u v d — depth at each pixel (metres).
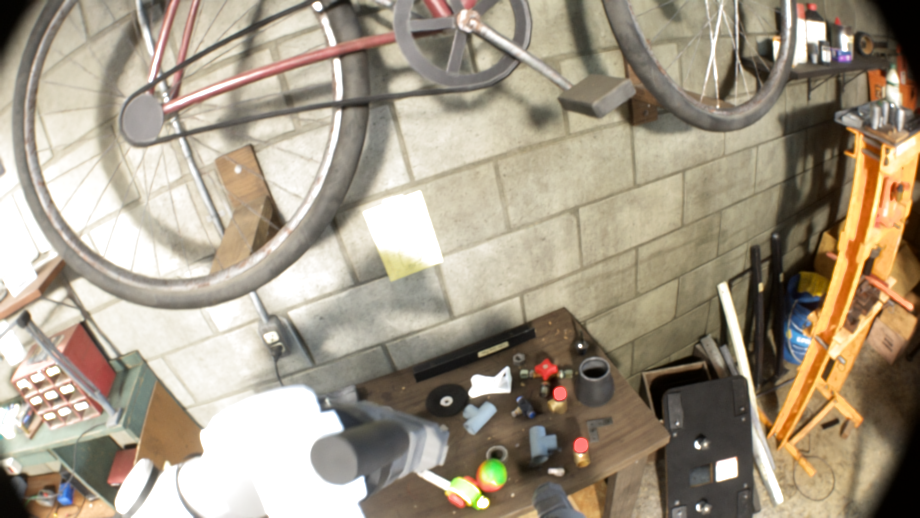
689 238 1.357
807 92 1.235
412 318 1.181
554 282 1.266
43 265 0.761
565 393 0.966
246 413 0.262
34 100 0.405
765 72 1.138
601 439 0.900
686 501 1.244
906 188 0.773
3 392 0.861
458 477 0.851
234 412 0.269
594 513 1.233
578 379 0.993
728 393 1.333
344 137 0.572
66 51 0.600
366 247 1.049
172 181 0.835
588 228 1.209
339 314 1.113
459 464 0.938
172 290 0.588
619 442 0.879
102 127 0.721
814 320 1.065
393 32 0.519
